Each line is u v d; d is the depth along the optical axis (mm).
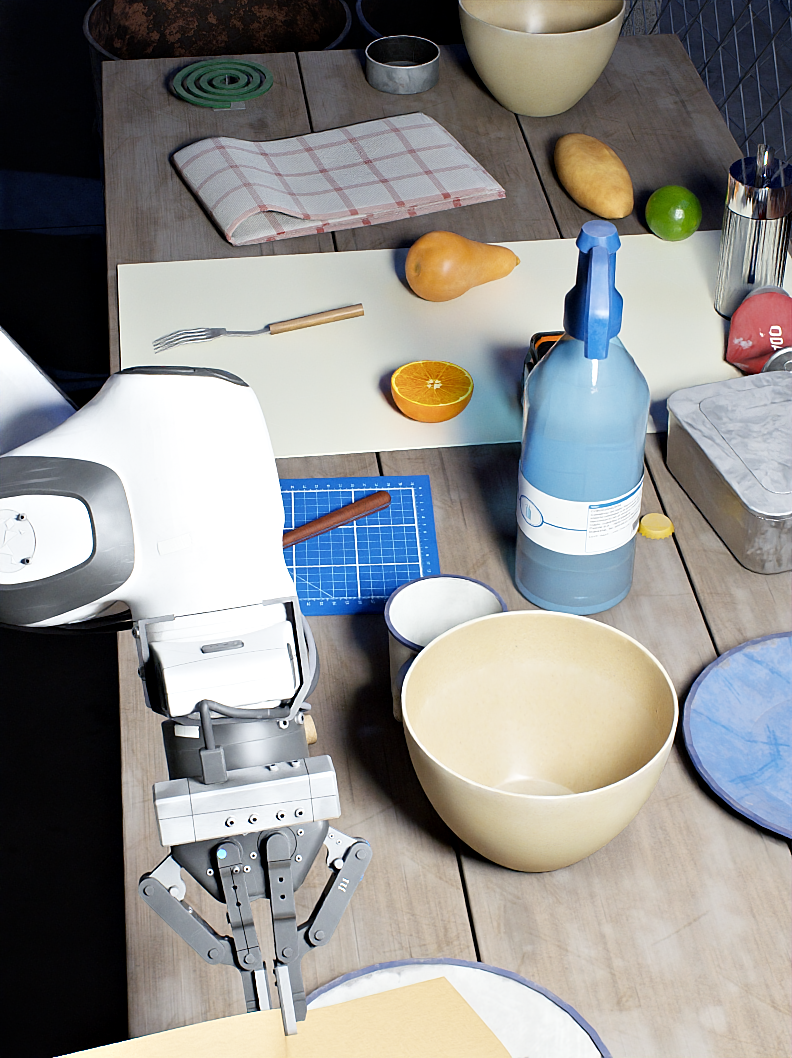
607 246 1441
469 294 1979
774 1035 1288
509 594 1628
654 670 1388
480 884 1386
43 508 1066
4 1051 2199
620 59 2398
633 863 1402
